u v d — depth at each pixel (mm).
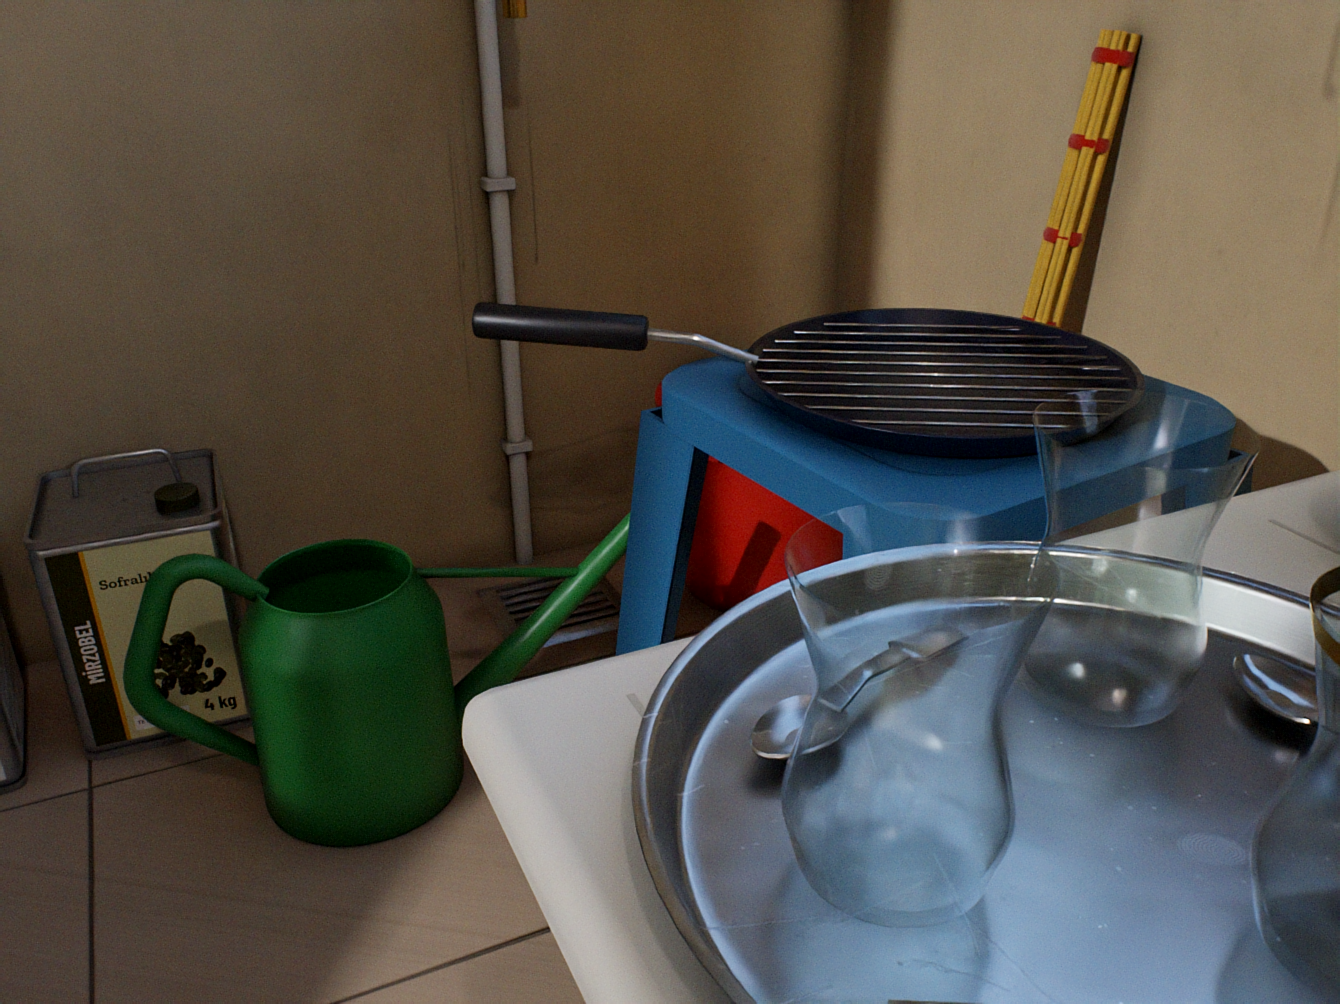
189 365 1171
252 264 1158
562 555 1430
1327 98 823
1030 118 1095
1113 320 1048
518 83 1196
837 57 1334
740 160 1335
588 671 373
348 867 950
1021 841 299
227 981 847
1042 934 271
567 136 1239
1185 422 667
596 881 290
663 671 373
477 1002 828
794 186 1378
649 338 719
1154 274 995
